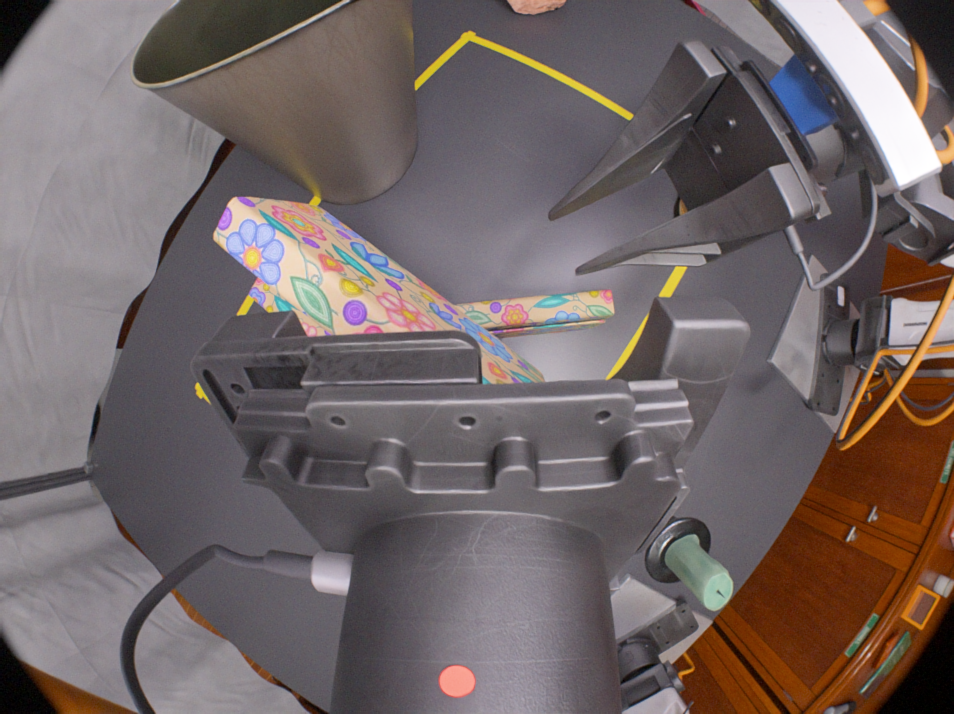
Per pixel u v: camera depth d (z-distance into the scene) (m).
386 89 0.271
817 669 0.410
